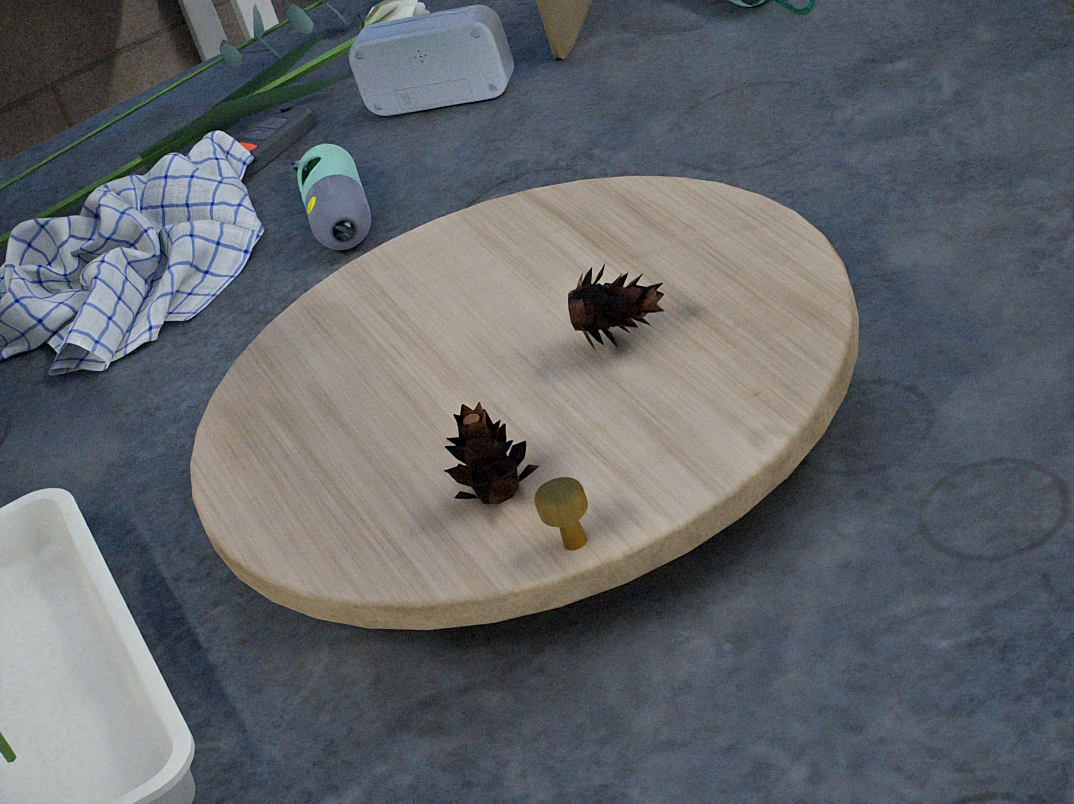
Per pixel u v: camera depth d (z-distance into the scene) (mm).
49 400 1181
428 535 872
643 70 1310
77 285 1280
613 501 854
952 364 949
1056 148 1082
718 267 983
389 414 961
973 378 935
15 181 1451
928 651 797
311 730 868
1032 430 891
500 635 884
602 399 919
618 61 1333
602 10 1411
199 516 942
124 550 1026
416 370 986
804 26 1297
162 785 812
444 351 993
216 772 862
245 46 1489
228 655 928
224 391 1025
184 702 909
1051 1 1229
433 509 887
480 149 1283
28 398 1191
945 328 975
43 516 1030
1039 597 802
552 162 1239
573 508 816
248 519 923
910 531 860
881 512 876
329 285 1084
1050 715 747
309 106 1422
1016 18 1223
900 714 773
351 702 876
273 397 1005
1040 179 1061
